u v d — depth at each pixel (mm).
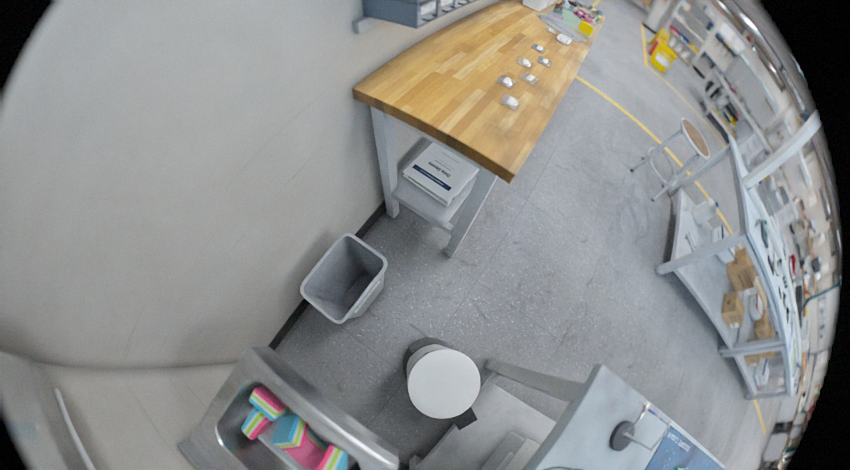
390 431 1201
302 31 406
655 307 1347
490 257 1456
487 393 1074
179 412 484
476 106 639
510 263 1446
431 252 1465
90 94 134
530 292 1399
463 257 1457
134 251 360
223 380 809
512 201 1553
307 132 646
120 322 372
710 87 1914
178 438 402
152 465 262
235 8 256
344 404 1241
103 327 322
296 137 624
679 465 330
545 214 1531
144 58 187
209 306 678
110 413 262
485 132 612
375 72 681
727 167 1823
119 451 209
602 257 1452
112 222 285
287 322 1274
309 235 996
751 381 839
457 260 1452
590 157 1671
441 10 464
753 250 582
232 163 497
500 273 1431
